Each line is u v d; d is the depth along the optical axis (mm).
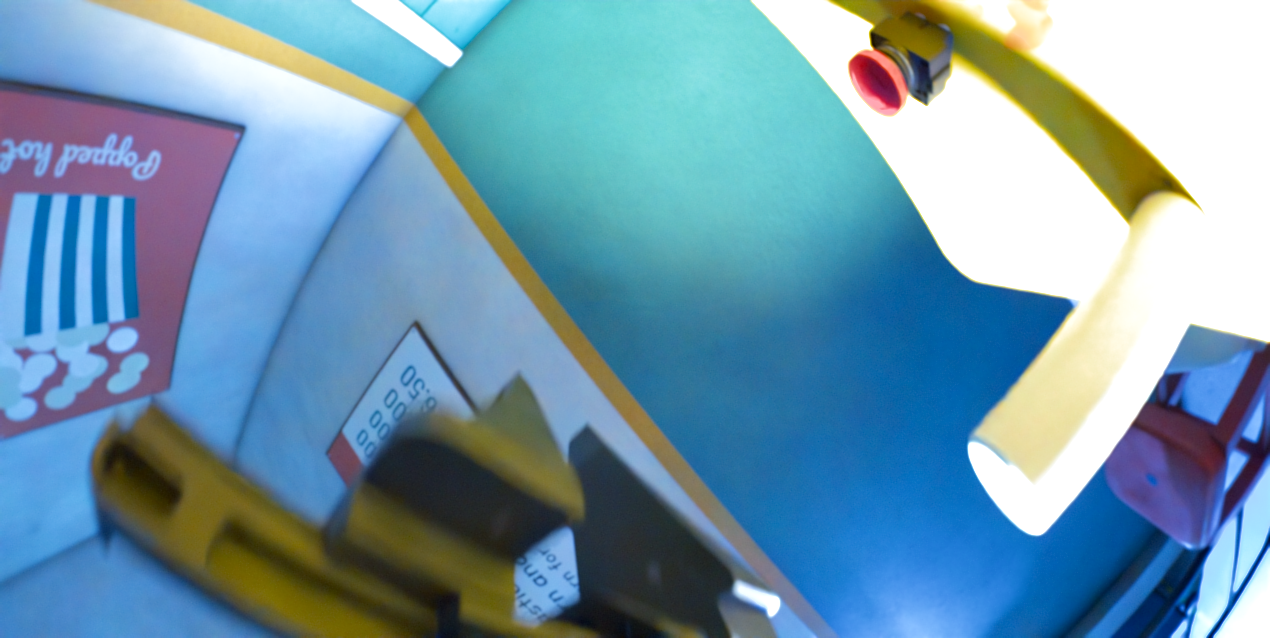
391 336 780
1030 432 94
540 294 714
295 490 930
